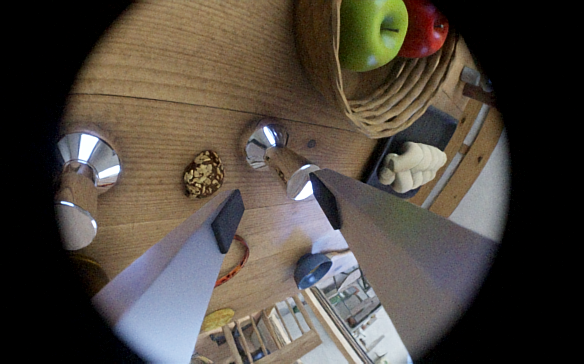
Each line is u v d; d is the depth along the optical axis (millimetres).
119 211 180
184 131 175
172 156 181
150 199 192
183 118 168
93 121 132
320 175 71
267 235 334
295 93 212
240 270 352
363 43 138
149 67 134
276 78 192
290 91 208
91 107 126
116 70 124
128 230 196
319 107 240
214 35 145
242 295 413
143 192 184
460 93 451
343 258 638
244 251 325
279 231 346
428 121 422
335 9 107
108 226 181
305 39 152
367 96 258
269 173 257
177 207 213
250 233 307
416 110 230
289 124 231
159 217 208
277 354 754
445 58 214
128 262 216
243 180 241
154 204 197
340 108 159
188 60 146
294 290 567
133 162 165
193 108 168
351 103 239
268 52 174
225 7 137
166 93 150
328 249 519
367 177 380
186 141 180
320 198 65
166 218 213
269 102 203
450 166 975
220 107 180
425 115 398
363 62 154
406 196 573
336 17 109
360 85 245
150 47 128
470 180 873
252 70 176
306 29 147
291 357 755
